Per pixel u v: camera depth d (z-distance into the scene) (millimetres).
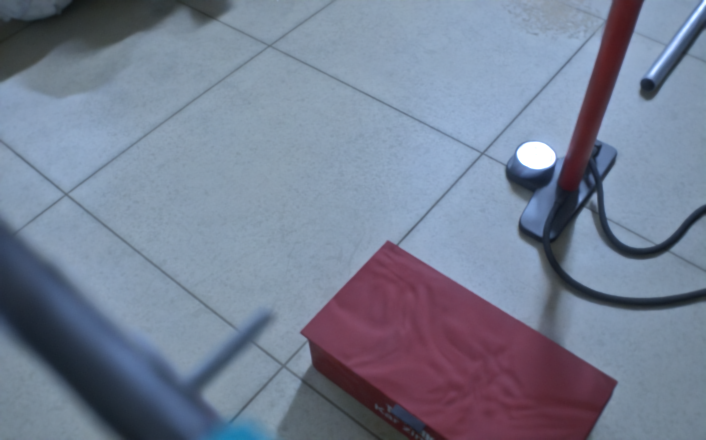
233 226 975
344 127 1101
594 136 894
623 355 827
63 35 1297
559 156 1048
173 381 161
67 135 1110
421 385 715
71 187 1034
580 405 695
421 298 784
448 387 713
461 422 688
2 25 1331
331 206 995
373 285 798
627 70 1181
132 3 1359
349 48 1236
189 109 1141
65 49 1266
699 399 786
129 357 159
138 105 1152
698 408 779
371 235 959
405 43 1242
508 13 1298
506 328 756
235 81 1185
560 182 983
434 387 713
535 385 711
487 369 725
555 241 943
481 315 768
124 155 1075
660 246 920
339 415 790
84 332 161
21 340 164
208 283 913
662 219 963
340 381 789
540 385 711
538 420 686
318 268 925
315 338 755
